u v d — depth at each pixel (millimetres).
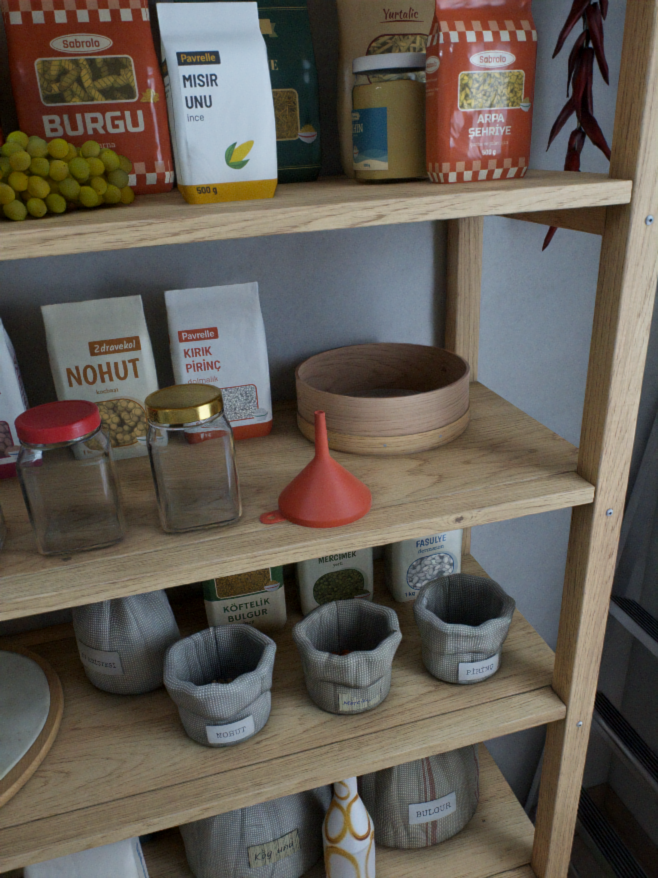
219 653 886
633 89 578
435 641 871
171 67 554
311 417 852
